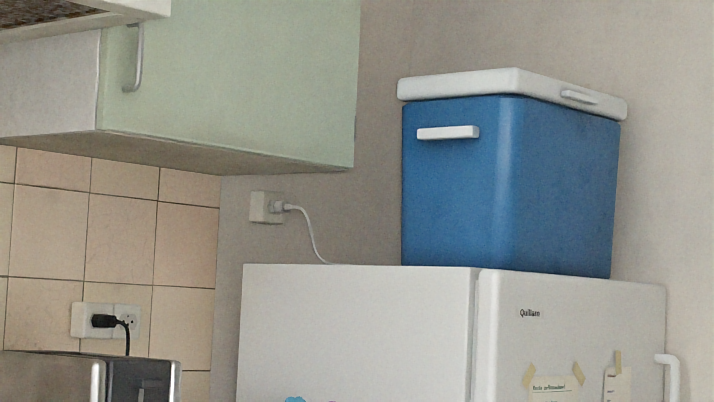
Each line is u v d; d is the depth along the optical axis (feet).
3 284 7.389
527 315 7.337
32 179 7.539
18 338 7.454
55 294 7.640
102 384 6.488
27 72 6.962
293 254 9.086
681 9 8.607
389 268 7.622
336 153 7.748
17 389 6.853
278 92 7.410
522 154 7.672
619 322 8.037
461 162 7.811
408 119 8.081
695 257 8.390
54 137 6.942
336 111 7.754
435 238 7.897
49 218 7.619
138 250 8.086
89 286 7.815
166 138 6.824
